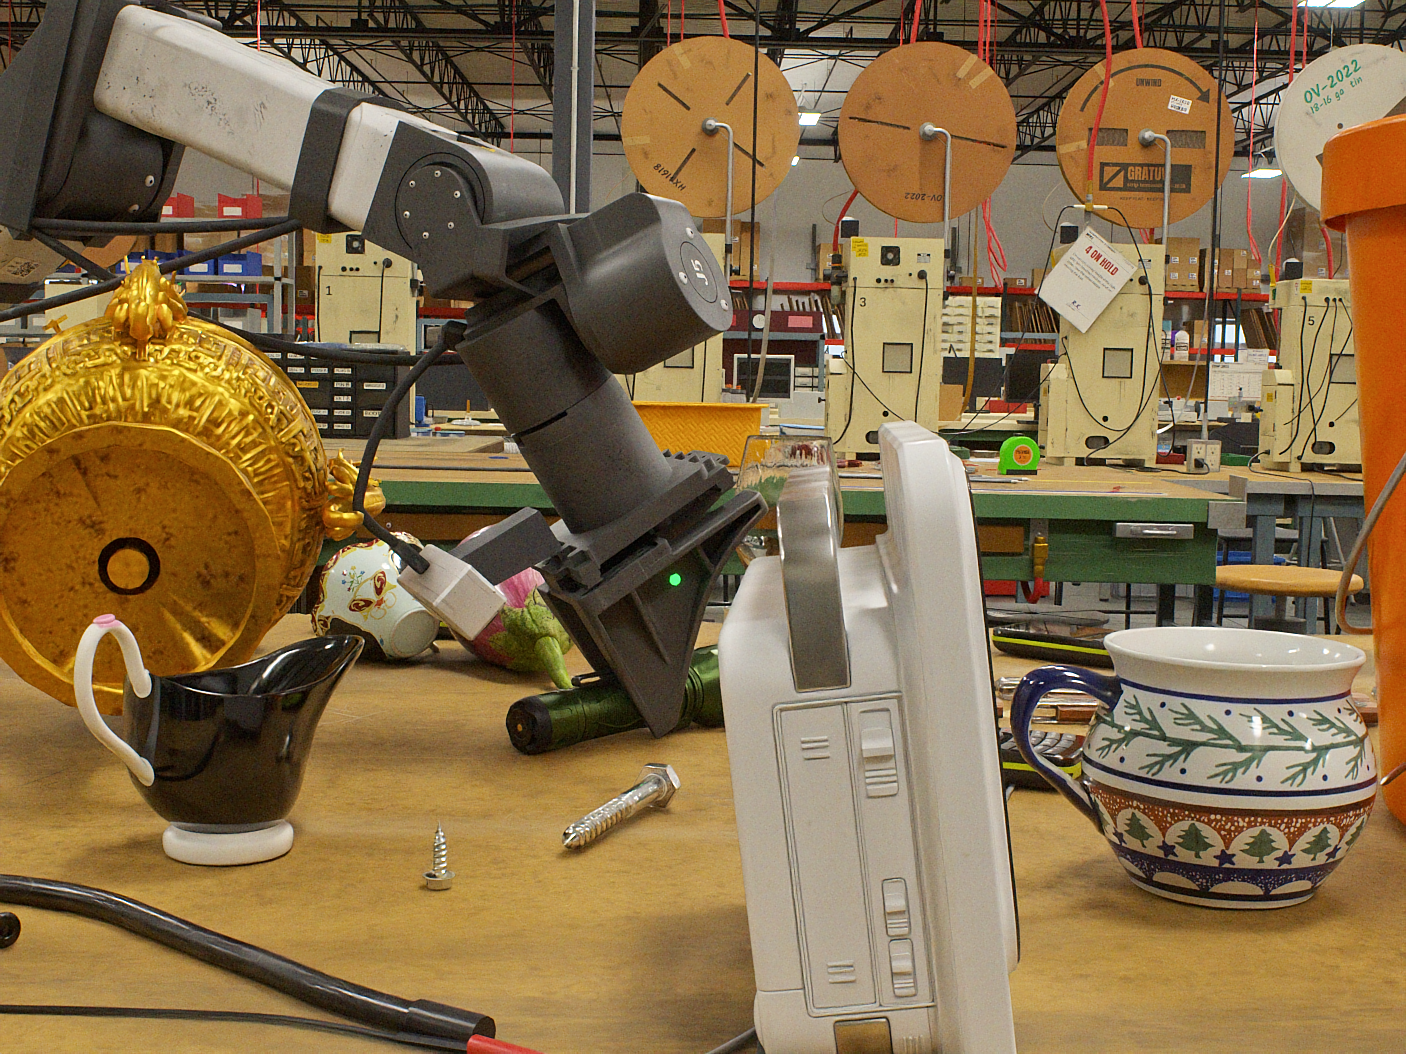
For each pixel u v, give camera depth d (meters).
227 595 0.711
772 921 0.418
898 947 0.416
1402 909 0.605
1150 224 6.037
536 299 0.800
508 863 0.641
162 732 0.605
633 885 0.617
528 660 1.005
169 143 0.958
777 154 6.011
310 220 0.847
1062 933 0.573
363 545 1.051
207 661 0.715
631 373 0.819
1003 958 0.402
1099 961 0.546
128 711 0.613
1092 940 0.566
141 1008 0.481
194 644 0.712
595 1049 0.467
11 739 0.826
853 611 0.424
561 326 0.812
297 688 0.634
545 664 0.988
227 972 0.518
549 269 0.811
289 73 0.866
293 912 0.577
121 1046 0.460
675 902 0.598
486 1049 0.451
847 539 2.750
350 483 0.841
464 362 0.827
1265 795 0.576
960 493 0.403
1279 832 0.579
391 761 0.801
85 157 0.907
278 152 0.858
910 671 0.408
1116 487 2.931
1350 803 0.586
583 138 9.292
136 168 0.941
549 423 0.820
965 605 0.395
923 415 6.007
